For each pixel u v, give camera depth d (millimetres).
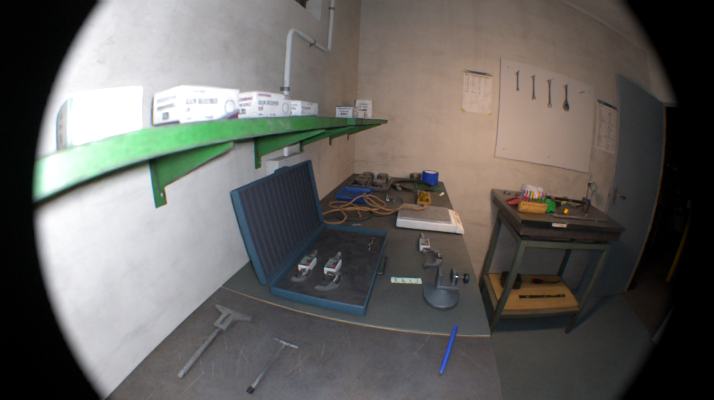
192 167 323
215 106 295
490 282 1654
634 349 733
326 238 841
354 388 334
